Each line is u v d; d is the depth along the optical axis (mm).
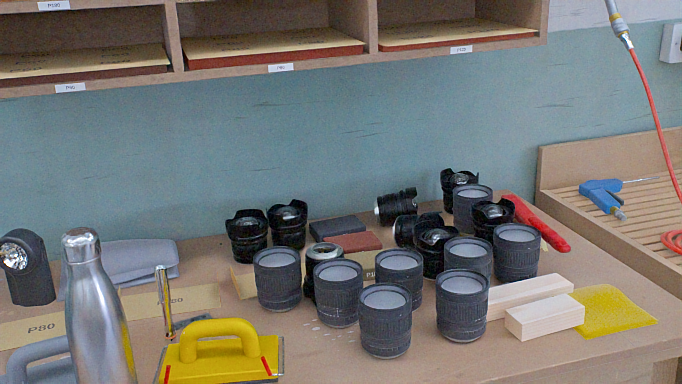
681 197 1255
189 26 1239
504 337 1003
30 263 1111
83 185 1287
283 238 1272
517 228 1165
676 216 1386
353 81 1370
